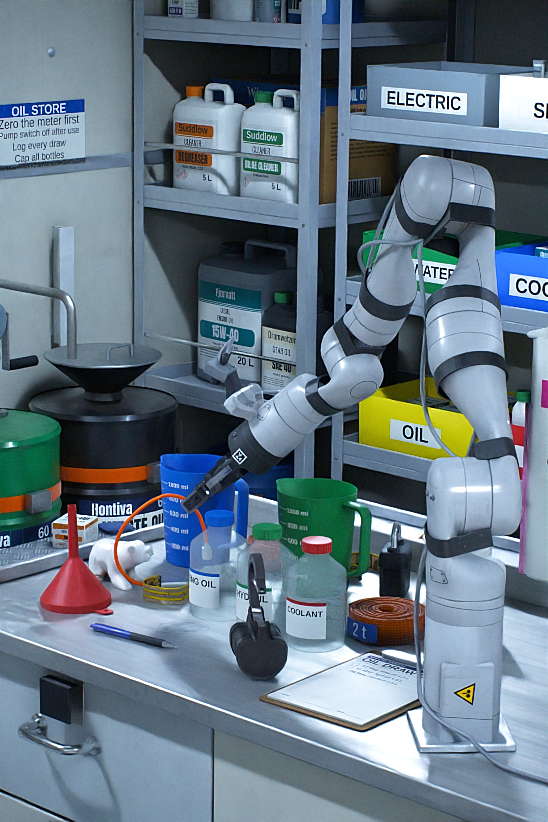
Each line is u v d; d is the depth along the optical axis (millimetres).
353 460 5218
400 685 2673
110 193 5449
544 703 2635
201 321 5632
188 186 5430
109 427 5071
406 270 2720
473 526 2432
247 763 2620
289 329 5292
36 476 4871
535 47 5235
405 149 5566
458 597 2445
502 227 5391
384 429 5193
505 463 2440
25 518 4867
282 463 5629
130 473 5109
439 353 2525
